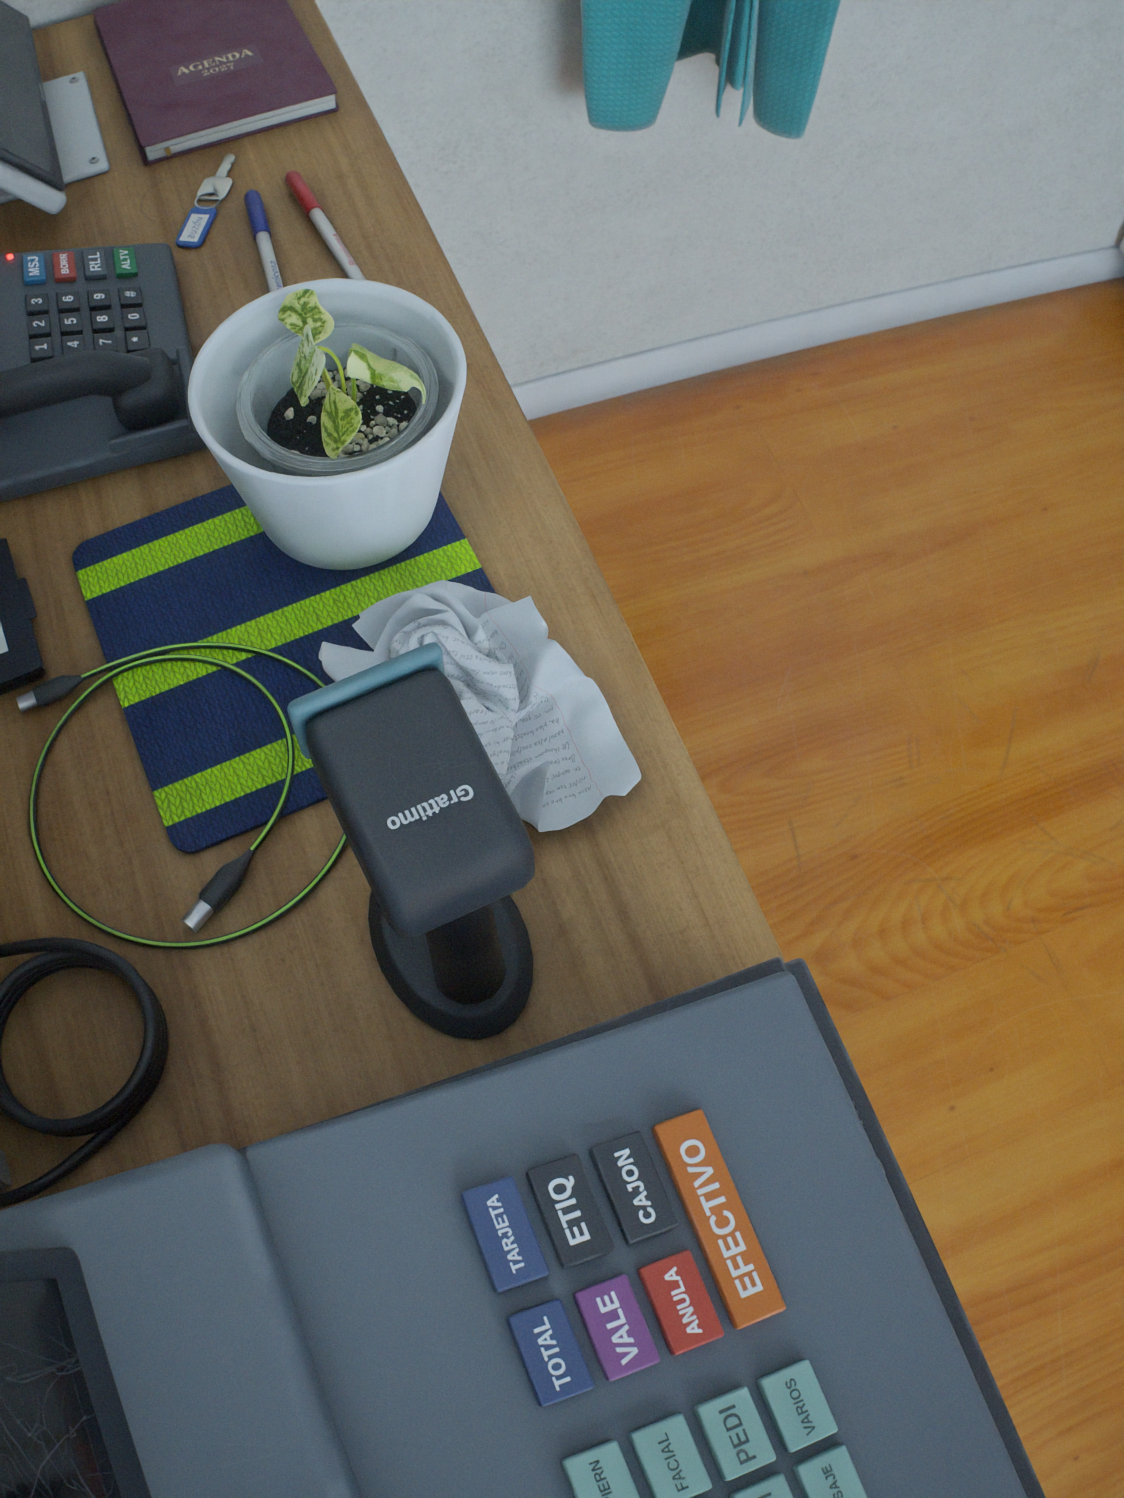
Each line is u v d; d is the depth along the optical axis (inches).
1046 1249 50.02
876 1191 18.80
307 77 36.14
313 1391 15.71
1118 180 66.85
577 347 64.92
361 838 19.54
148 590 28.62
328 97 35.99
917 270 68.55
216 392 26.83
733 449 67.58
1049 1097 52.87
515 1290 17.41
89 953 24.05
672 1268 17.66
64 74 37.56
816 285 66.93
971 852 57.81
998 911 56.58
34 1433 13.84
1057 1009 54.59
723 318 66.82
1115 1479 45.74
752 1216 18.38
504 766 25.40
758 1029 19.81
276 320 27.42
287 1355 15.75
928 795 59.02
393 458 25.00
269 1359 15.68
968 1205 50.88
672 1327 17.25
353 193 34.75
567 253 58.79
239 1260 16.24
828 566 64.44
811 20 43.95
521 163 53.03
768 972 21.08
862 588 63.91
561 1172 18.12
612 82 46.24
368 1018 24.69
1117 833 58.31
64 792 26.62
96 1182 16.74
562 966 25.22
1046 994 54.89
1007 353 71.39
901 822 58.41
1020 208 66.51
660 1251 17.95
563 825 26.11
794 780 59.25
